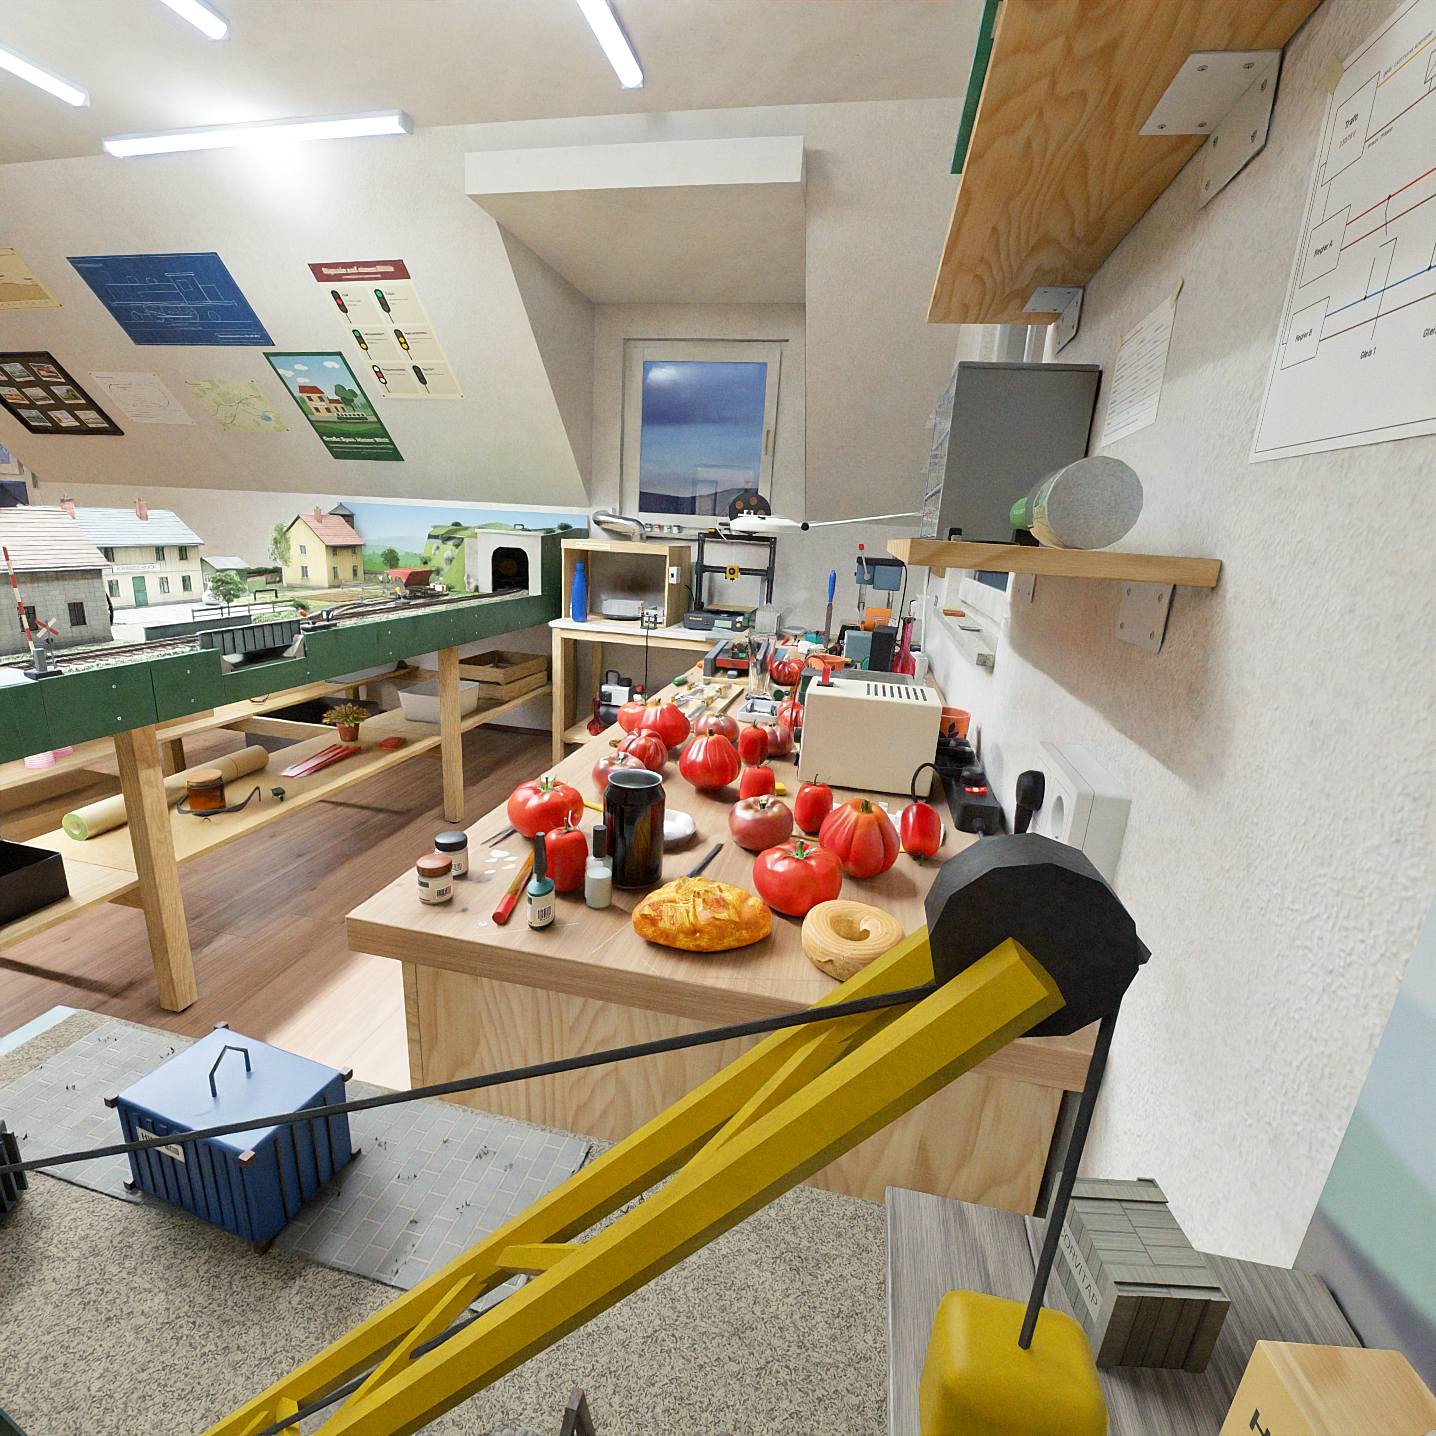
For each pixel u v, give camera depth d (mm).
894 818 976
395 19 1755
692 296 3188
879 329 2555
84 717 1324
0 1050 416
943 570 2113
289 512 3998
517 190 2250
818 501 3300
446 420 3305
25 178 2642
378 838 2625
